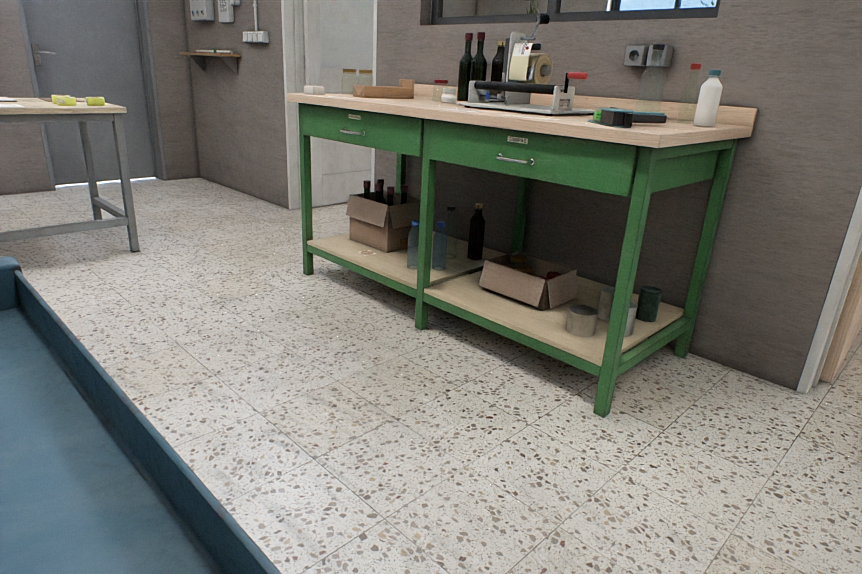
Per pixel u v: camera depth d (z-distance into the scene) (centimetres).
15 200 413.8
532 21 258.6
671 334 207.8
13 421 26.3
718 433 178.3
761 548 134.5
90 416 27.0
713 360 224.7
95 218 353.9
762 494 152.4
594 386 202.0
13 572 18.7
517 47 217.4
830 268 190.2
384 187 344.3
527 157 181.3
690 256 222.4
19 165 428.9
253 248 333.7
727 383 208.7
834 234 187.4
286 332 230.9
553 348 191.7
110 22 457.7
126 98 481.2
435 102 247.8
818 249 191.5
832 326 200.1
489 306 217.6
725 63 199.4
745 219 205.6
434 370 207.3
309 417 175.8
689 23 204.9
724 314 217.9
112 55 465.1
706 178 198.7
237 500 140.9
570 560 128.4
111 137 481.5
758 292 207.7
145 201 430.2
